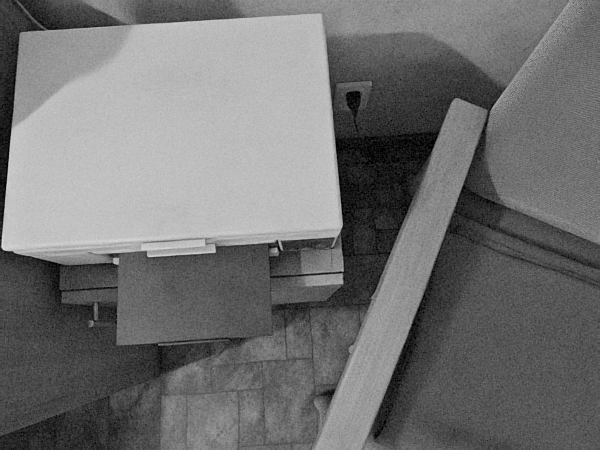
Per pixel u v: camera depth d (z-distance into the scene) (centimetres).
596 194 69.8
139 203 52.8
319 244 60.7
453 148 70.7
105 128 55.1
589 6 51.6
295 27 57.9
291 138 54.4
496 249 78.1
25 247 52.0
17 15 64.5
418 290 63.4
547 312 75.3
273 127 54.8
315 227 52.0
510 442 68.8
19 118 55.5
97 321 68.4
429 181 68.8
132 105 55.7
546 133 64.8
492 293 76.1
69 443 113.6
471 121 72.3
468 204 84.2
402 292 63.4
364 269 122.5
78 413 115.1
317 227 52.0
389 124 118.1
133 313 60.6
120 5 69.3
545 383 71.8
